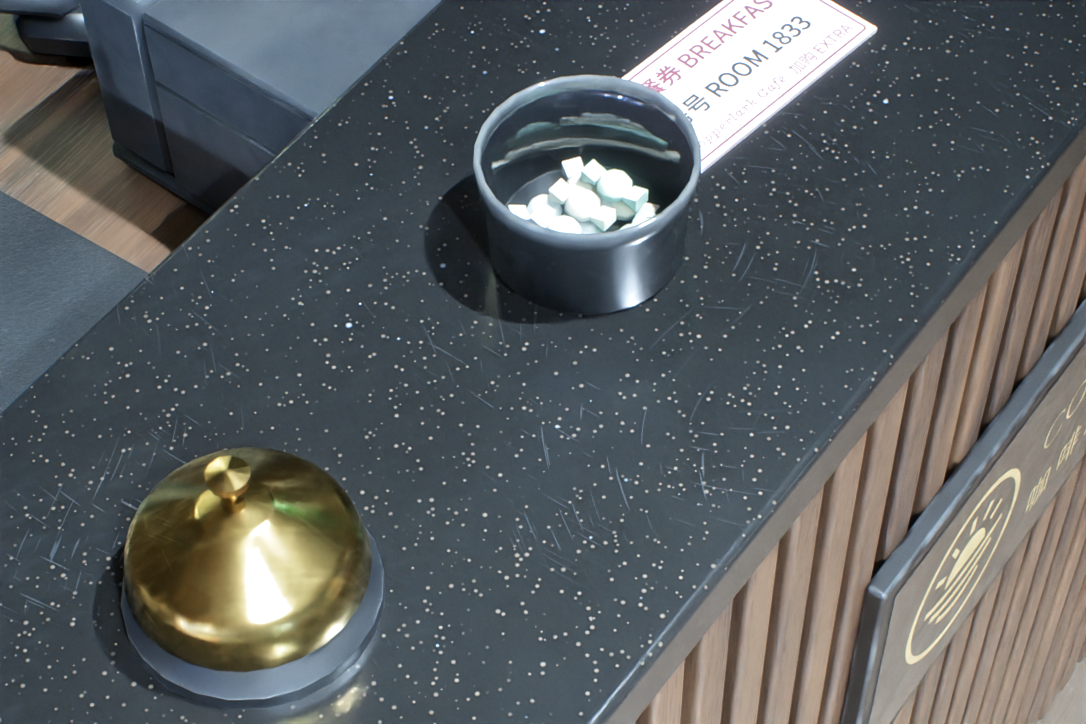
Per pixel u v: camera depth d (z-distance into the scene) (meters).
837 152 0.826
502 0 0.881
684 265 0.797
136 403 0.769
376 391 0.769
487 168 0.777
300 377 0.773
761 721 1.020
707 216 0.810
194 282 0.801
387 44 0.931
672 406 0.760
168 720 0.695
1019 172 0.817
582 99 0.795
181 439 0.759
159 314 0.792
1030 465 1.168
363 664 0.705
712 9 0.870
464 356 0.776
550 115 0.797
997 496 1.134
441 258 0.803
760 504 0.735
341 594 0.685
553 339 0.779
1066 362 1.117
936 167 0.820
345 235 0.811
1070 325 1.125
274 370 0.776
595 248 0.750
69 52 1.090
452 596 0.718
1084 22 0.862
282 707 0.697
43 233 1.031
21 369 0.984
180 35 0.940
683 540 0.728
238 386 0.772
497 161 0.790
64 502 0.746
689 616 0.714
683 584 0.718
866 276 0.791
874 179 0.818
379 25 0.938
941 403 1.000
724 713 0.962
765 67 0.850
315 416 0.763
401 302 0.792
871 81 0.847
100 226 1.038
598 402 0.762
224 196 1.009
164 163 1.027
